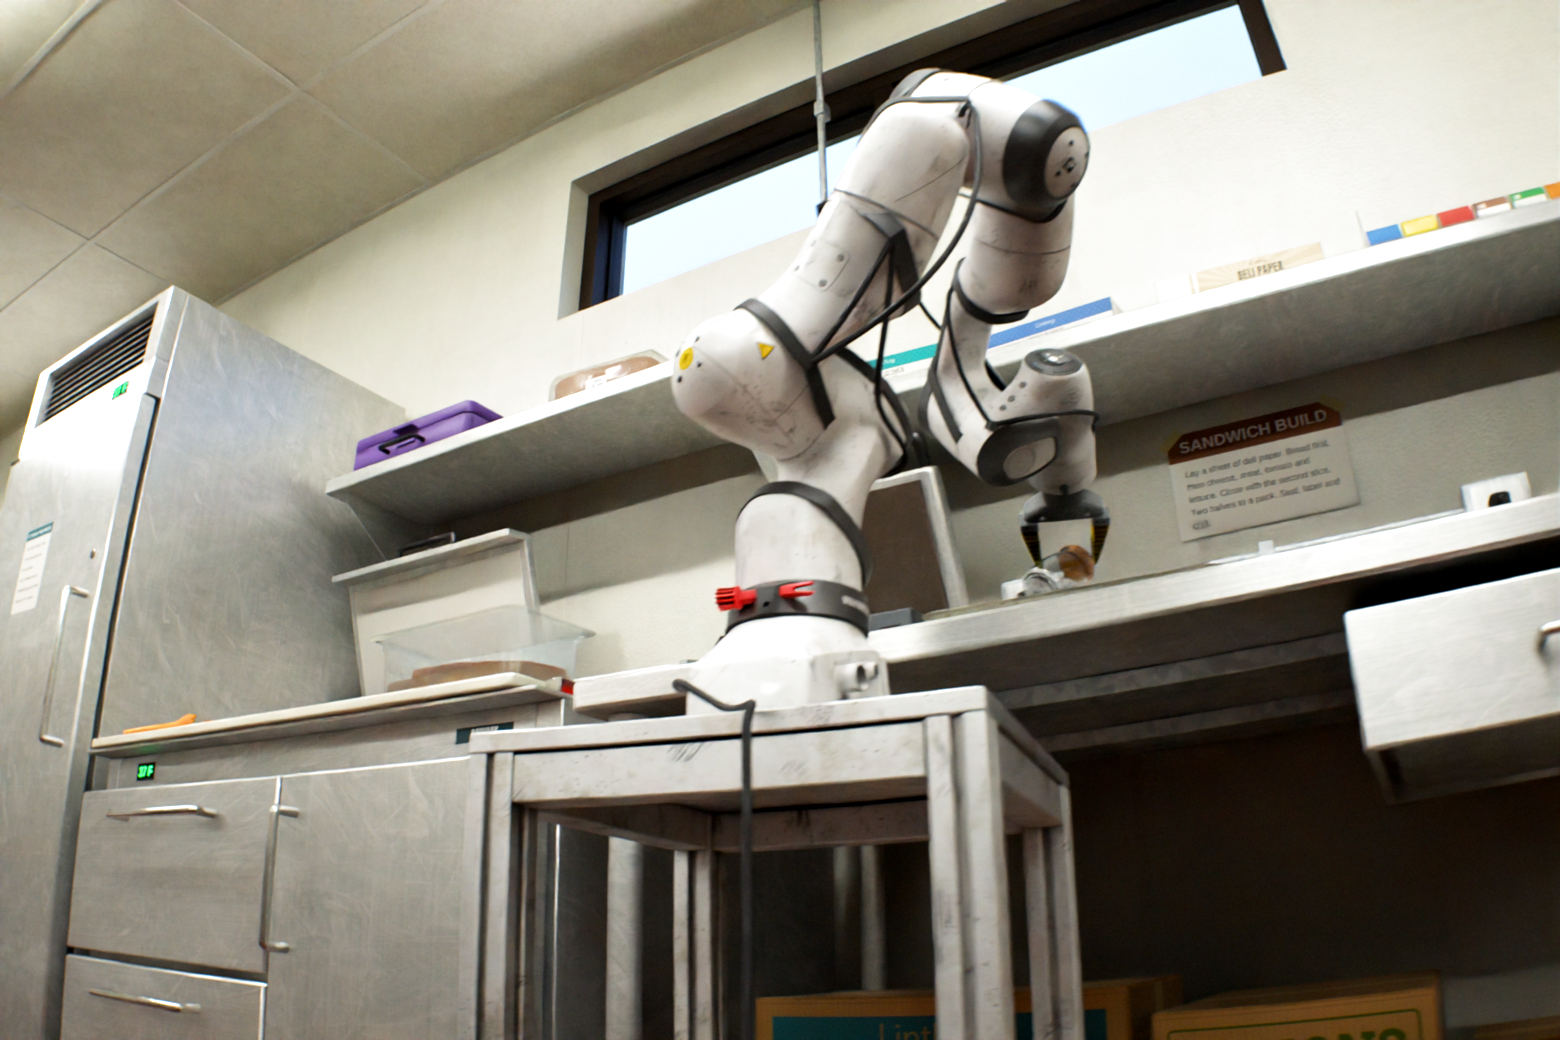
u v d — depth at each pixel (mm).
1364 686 929
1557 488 1542
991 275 1194
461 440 2409
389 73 2933
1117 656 1177
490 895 783
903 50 2597
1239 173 2005
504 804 806
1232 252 1963
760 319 995
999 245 1170
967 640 1136
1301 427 1792
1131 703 1282
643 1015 1428
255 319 3743
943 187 1002
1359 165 1882
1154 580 1056
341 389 2839
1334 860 1551
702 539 2370
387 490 2611
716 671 860
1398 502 1673
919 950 1838
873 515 1854
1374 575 956
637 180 2998
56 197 3287
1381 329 1669
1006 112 1022
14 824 2048
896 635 1180
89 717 2047
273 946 1468
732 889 1671
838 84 2706
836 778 727
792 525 967
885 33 2603
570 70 2970
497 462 2481
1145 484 1912
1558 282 1524
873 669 917
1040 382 1305
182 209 3412
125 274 3721
